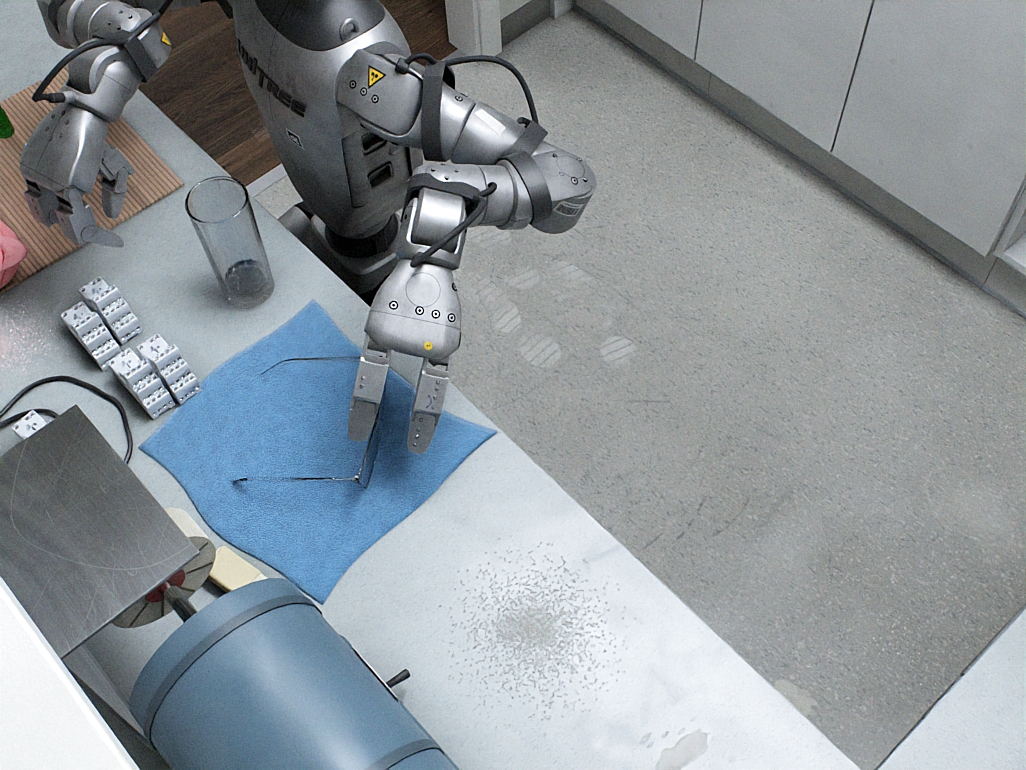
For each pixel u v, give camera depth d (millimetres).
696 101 2672
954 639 1980
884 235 2445
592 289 2402
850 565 2058
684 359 2302
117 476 859
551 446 2210
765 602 2028
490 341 2344
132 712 867
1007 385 2240
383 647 1064
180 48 2839
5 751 351
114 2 1164
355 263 1486
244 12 1236
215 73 2787
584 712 1024
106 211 1213
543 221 1177
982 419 2202
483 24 2671
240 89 2755
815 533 2093
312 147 1253
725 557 2076
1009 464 2150
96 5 1163
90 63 1118
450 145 1159
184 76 2786
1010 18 1855
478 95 2712
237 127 2689
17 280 1302
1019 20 1844
